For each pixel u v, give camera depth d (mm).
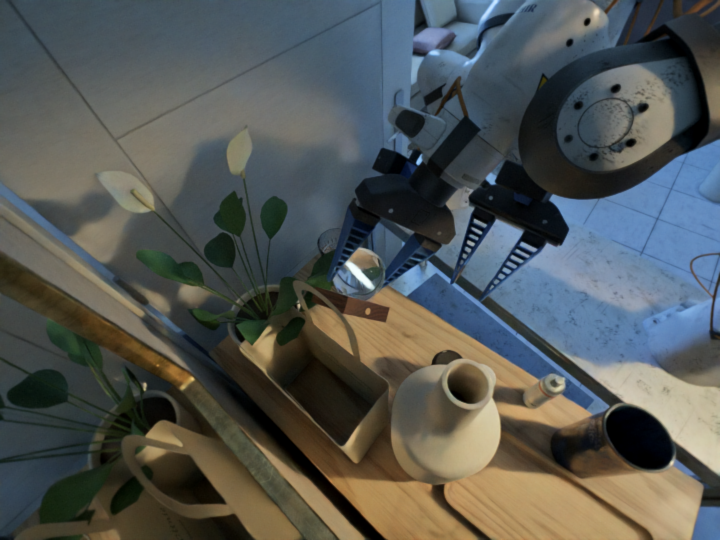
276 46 630
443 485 592
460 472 386
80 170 490
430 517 567
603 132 214
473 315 1435
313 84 742
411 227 409
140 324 555
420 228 414
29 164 443
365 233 409
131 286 641
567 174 237
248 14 562
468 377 345
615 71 210
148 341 489
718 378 637
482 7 2732
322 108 799
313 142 833
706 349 611
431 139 346
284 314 563
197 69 544
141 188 411
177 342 712
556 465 578
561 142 228
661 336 695
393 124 364
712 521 1175
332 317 805
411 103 2479
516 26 293
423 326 774
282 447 722
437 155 343
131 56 469
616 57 213
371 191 368
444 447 385
